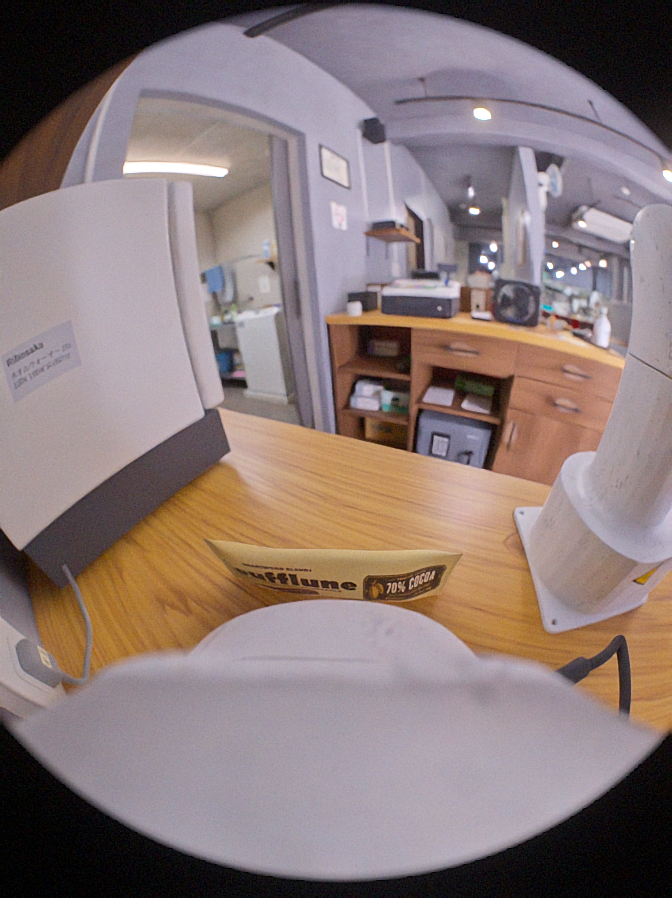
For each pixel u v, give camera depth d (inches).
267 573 5.96
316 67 16.84
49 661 2.15
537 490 9.60
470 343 40.83
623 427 3.94
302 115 25.50
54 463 5.34
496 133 34.31
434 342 44.06
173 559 8.01
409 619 1.98
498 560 7.27
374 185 55.56
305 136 29.47
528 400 39.85
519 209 71.29
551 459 41.89
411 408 53.99
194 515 9.95
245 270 107.40
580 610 4.61
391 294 44.22
